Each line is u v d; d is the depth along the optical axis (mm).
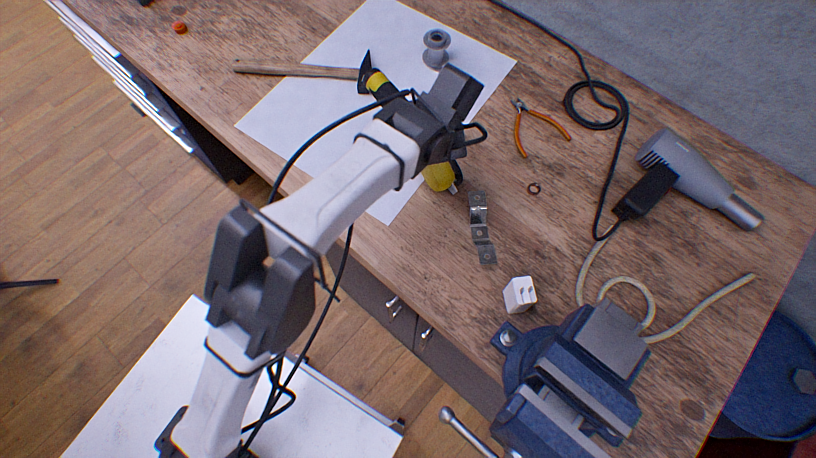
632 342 575
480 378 987
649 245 780
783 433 966
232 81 926
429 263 763
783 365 1027
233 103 902
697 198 791
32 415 1472
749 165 852
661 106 909
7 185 1837
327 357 1563
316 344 1581
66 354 1557
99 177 1857
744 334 716
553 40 982
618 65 949
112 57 1167
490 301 736
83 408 1484
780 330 1061
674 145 773
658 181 766
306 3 1024
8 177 1853
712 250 777
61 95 2037
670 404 672
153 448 644
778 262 769
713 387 682
